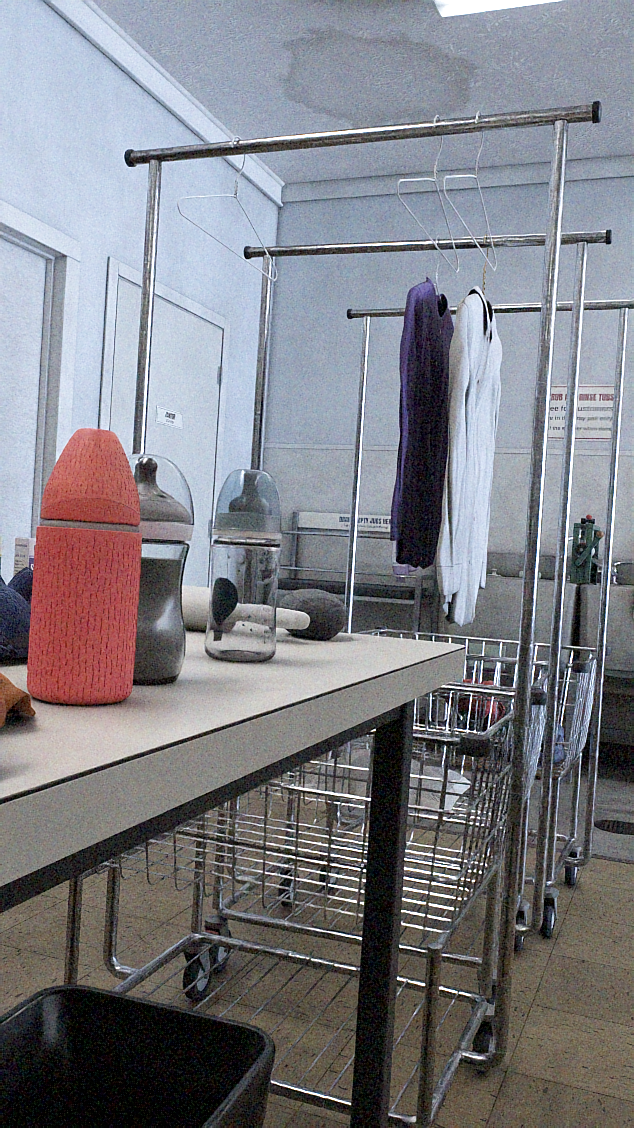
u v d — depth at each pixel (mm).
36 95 3506
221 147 1776
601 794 4155
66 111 3671
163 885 2741
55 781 421
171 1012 1057
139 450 1838
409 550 2131
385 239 5260
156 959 1902
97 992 1088
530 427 4979
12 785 408
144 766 488
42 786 411
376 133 1671
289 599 1158
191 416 4694
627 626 4204
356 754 2282
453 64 4022
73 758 463
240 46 3983
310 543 5409
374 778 1147
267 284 2387
